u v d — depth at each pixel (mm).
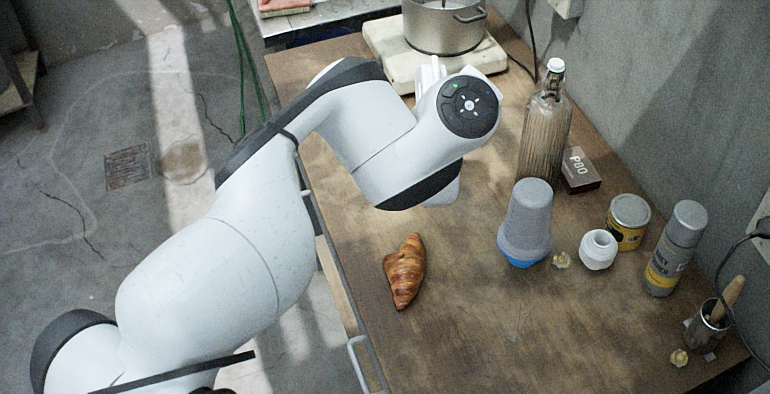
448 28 1371
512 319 1082
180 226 2388
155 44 3163
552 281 1125
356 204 1260
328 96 677
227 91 2870
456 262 1163
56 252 2337
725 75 906
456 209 1239
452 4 1493
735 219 979
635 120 1206
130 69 3043
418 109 736
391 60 1438
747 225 951
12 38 2905
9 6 2770
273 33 1639
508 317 1085
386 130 696
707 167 1022
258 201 551
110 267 2281
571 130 1361
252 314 509
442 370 1030
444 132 670
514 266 1150
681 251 977
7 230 2422
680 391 967
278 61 1560
